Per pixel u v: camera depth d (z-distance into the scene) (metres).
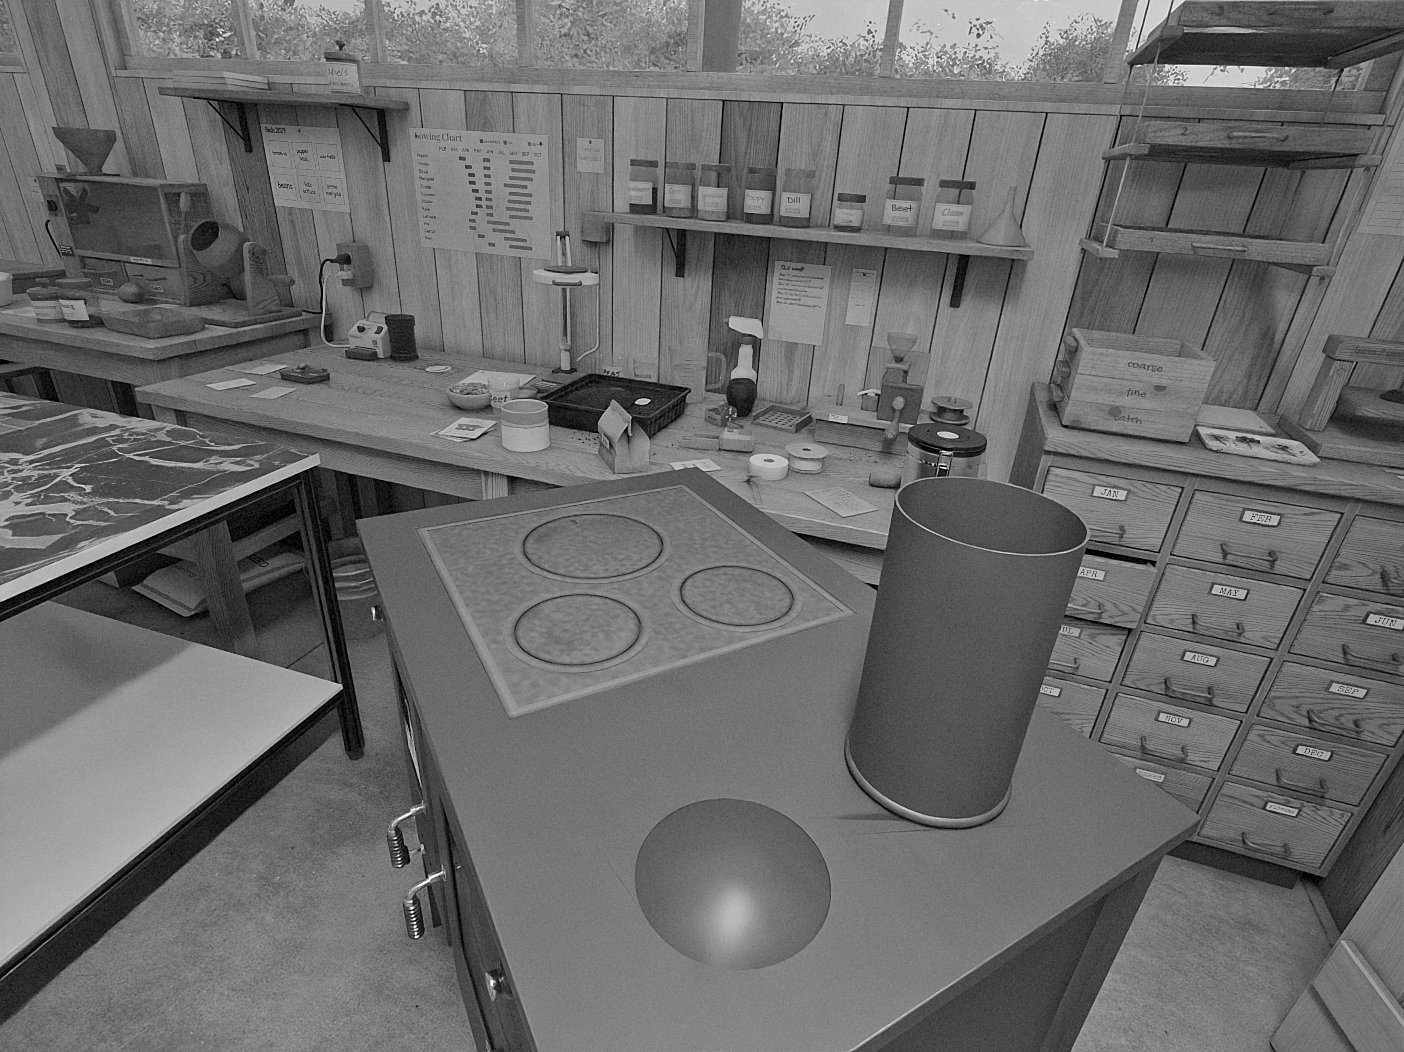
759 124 1.690
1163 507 1.325
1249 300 1.522
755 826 0.581
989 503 0.607
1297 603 1.317
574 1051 0.427
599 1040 0.433
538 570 0.922
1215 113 1.421
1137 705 1.491
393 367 2.005
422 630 0.792
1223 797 1.510
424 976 1.302
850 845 0.570
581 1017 0.444
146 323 1.978
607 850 0.553
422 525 1.014
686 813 0.589
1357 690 1.341
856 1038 0.442
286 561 2.459
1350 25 1.055
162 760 1.417
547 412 1.494
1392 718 1.342
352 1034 1.211
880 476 1.411
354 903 1.420
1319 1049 1.170
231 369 1.895
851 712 0.712
